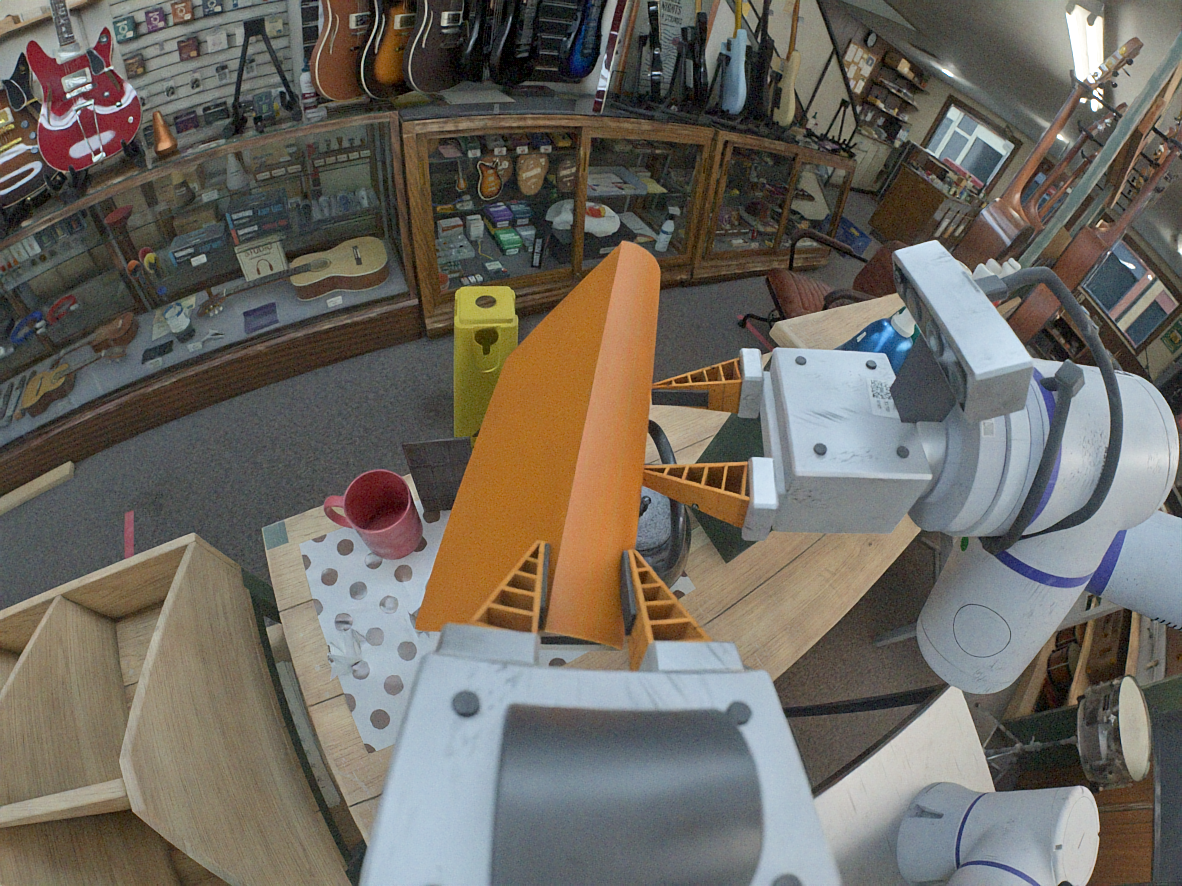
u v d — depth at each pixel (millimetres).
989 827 317
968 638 210
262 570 1158
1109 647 1006
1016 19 865
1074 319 117
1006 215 603
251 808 264
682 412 755
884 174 5195
